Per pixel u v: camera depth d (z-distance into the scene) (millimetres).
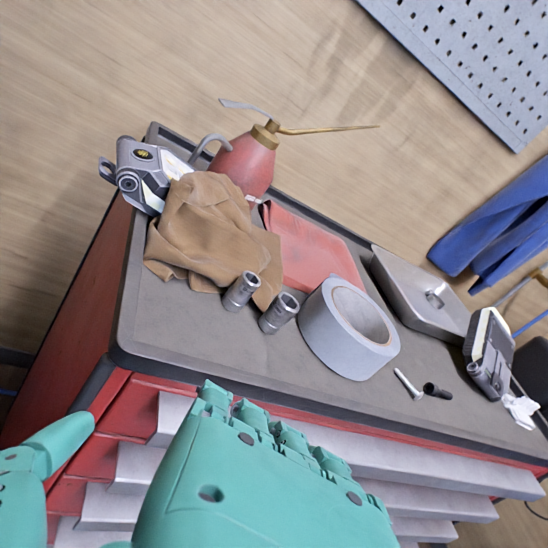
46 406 452
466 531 1570
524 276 1329
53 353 587
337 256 633
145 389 310
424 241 1149
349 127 554
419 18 755
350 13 745
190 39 727
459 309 770
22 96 740
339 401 359
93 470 376
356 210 1038
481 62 829
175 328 322
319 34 758
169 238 370
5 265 963
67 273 1008
